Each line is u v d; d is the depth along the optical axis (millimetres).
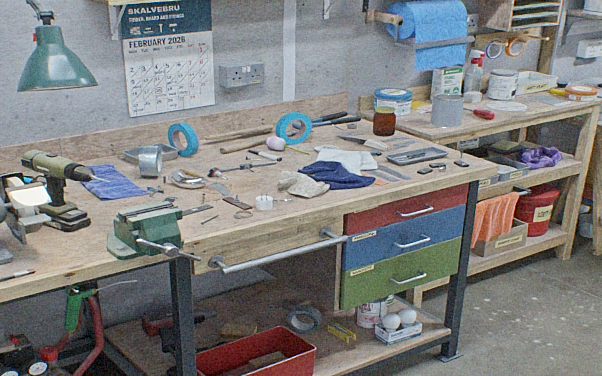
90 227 2102
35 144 2475
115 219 1983
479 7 3312
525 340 3099
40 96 2443
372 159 2582
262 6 2747
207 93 2761
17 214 1933
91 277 1910
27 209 1875
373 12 3009
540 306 3347
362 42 3055
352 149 2727
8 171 2462
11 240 2022
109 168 2505
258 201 2212
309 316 2976
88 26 2437
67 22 2396
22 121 2443
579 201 3623
